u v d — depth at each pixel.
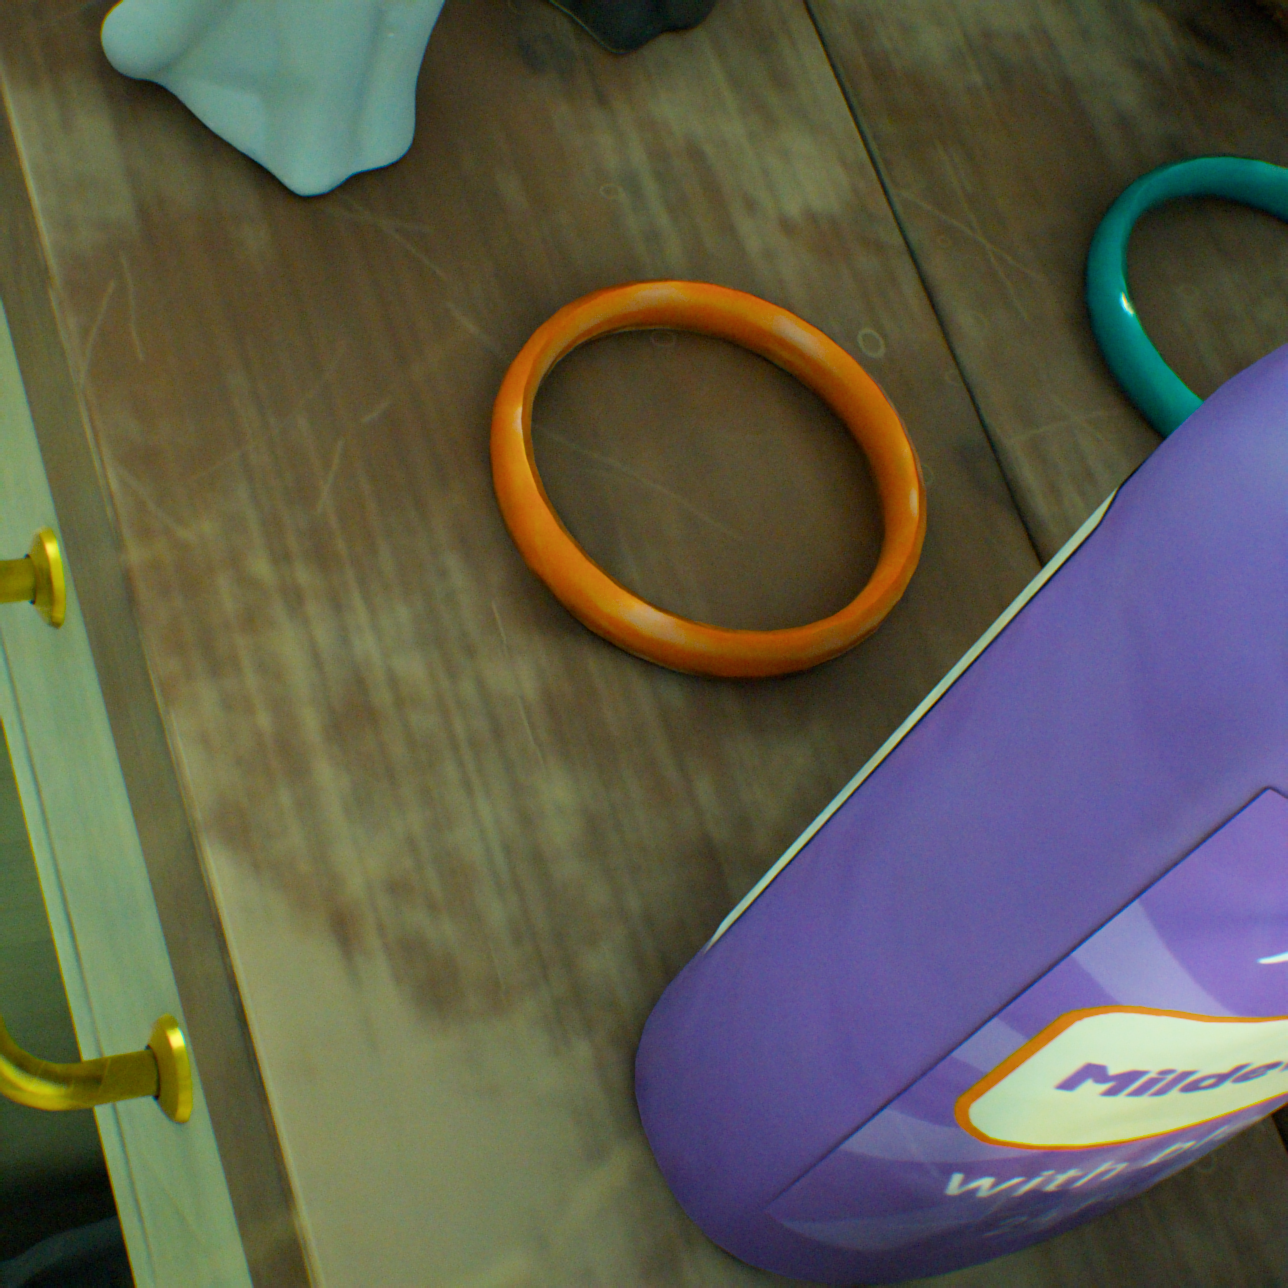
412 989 0.377
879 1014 0.315
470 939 0.384
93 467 0.404
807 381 0.451
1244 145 0.522
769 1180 0.351
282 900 0.377
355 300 0.433
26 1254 1.127
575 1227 0.368
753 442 0.445
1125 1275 0.392
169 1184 0.488
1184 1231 0.399
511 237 0.450
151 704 0.390
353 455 0.418
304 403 0.420
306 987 0.372
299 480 0.412
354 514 0.413
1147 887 0.272
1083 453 0.469
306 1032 0.369
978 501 0.455
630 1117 0.378
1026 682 0.279
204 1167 0.466
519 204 0.454
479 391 0.432
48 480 0.428
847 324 0.465
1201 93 0.525
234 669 0.393
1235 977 0.281
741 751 0.415
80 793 0.514
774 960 0.335
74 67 0.437
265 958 0.372
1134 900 0.274
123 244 0.423
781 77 0.489
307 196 0.440
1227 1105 0.329
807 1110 0.335
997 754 0.284
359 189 0.444
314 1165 0.360
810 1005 0.327
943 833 0.295
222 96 0.433
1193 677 0.254
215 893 0.375
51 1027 1.008
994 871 0.288
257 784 0.385
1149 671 0.259
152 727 0.390
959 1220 0.349
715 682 0.419
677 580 0.427
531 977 0.384
